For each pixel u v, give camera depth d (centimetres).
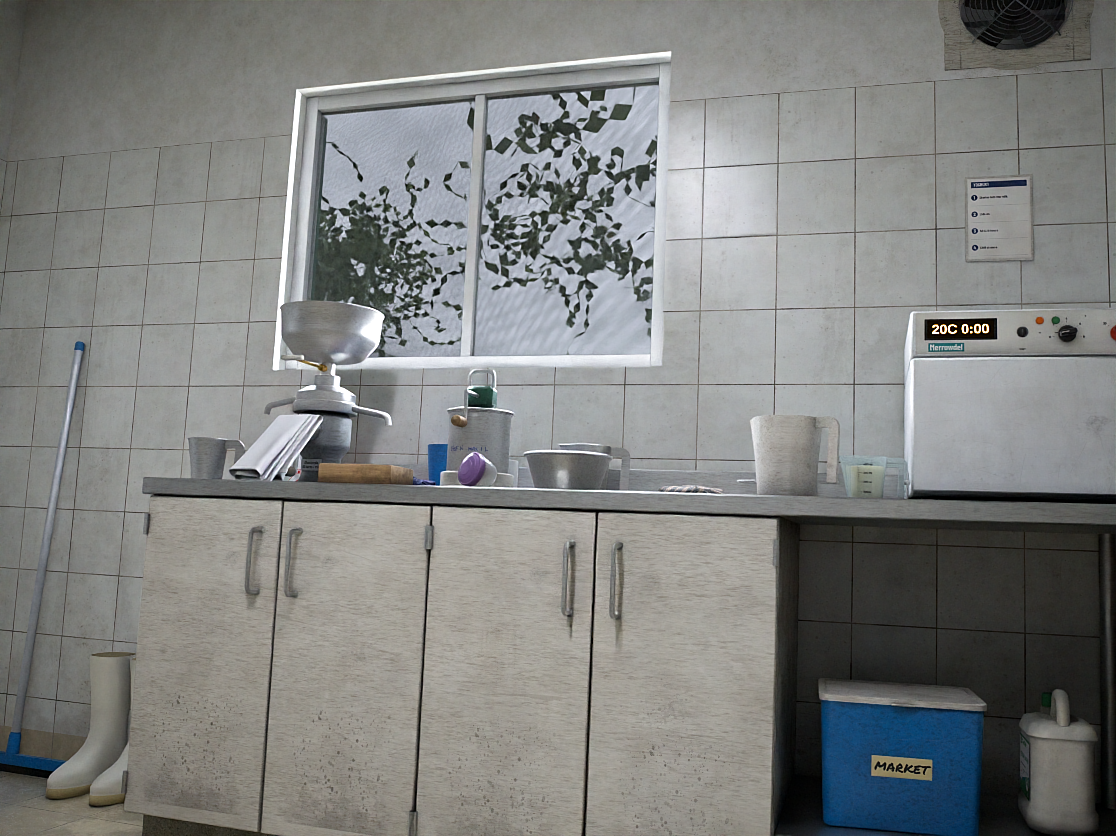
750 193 271.1
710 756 195.3
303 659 223.0
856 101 266.0
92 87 342.5
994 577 241.5
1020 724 211.7
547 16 295.6
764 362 264.2
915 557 247.3
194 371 315.1
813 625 252.2
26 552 325.1
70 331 331.4
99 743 288.4
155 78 334.9
